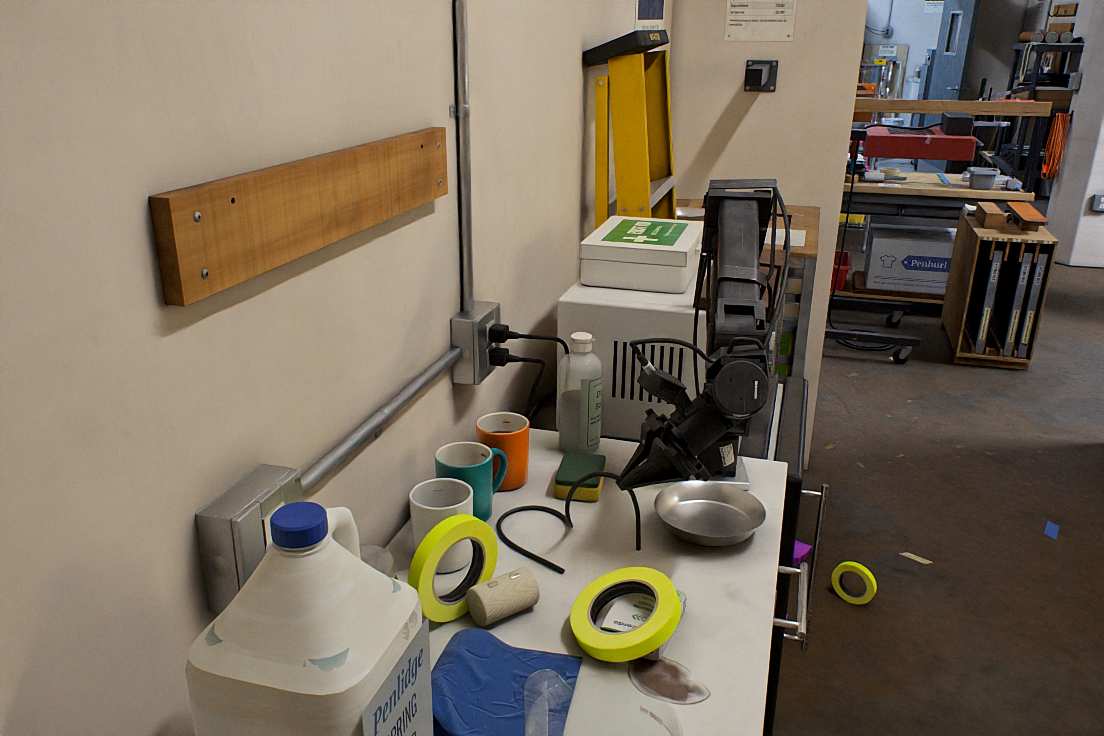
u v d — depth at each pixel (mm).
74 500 668
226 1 772
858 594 2569
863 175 5043
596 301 1512
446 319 1330
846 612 2534
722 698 921
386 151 1044
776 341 1740
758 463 1416
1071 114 6130
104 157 660
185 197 719
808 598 1605
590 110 2027
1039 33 6636
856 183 4942
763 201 1228
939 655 2369
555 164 1801
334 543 699
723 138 3022
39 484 635
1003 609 2560
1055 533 2947
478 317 1351
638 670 958
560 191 1859
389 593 724
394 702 708
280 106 864
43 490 639
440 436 1359
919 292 5078
